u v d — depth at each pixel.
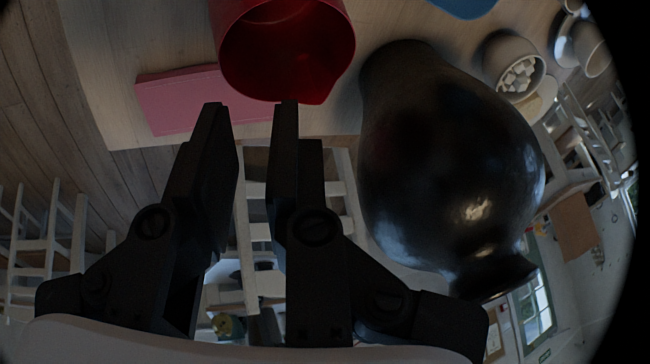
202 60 0.263
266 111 0.324
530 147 0.173
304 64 0.215
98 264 0.066
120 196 1.795
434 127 0.191
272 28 0.242
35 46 0.744
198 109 0.299
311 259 0.062
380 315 0.058
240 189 0.833
